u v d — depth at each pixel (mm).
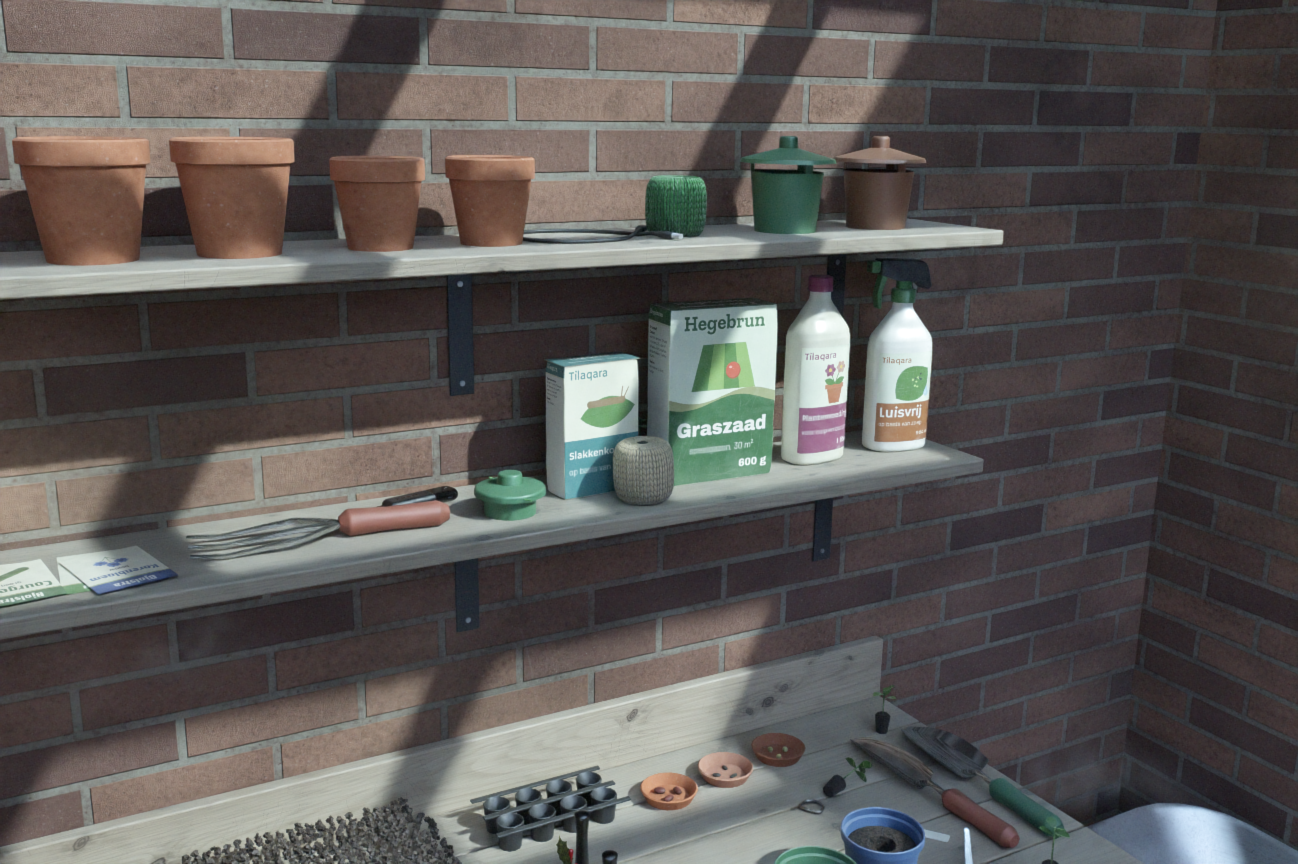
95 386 1355
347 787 1591
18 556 1327
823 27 1708
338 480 1516
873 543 1976
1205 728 2259
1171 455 2257
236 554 1329
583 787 1683
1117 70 2000
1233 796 2224
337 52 1399
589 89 1559
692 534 1797
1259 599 2133
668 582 1796
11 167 1268
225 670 1501
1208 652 2235
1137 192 2088
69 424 1351
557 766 1745
